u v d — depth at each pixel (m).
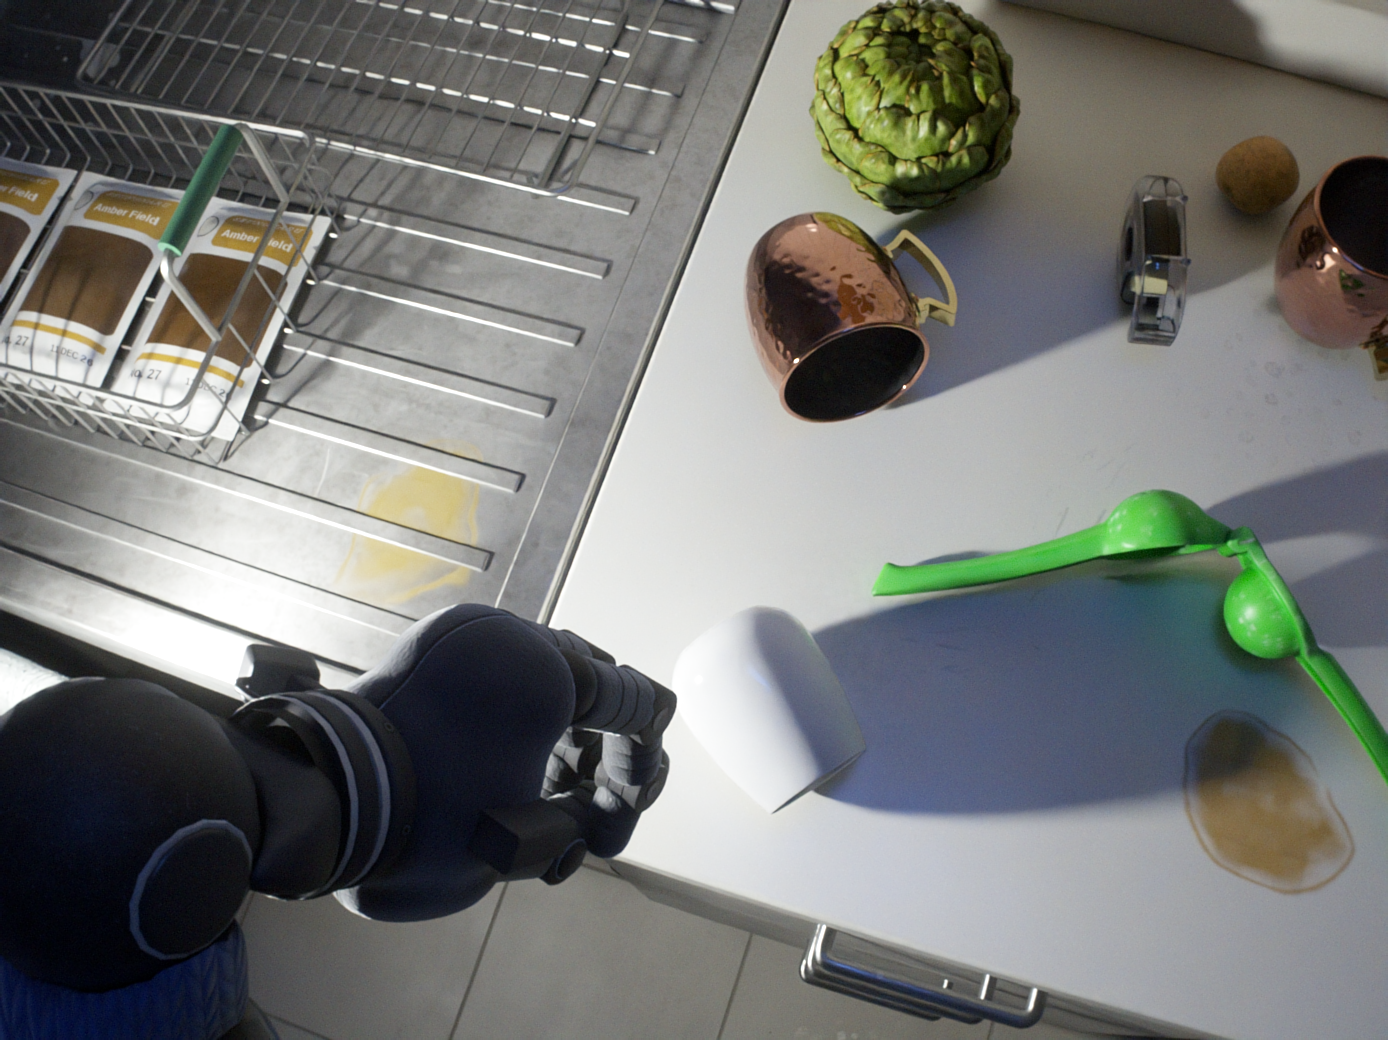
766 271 0.680
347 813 0.338
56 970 0.267
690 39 0.878
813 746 0.589
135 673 1.411
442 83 0.878
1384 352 0.701
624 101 0.862
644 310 0.786
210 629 0.721
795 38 0.840
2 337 0.807
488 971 1.452
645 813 0.649
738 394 0.738
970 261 0.765
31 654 1.633
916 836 0.636
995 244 0.769
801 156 0.801
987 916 0.619
